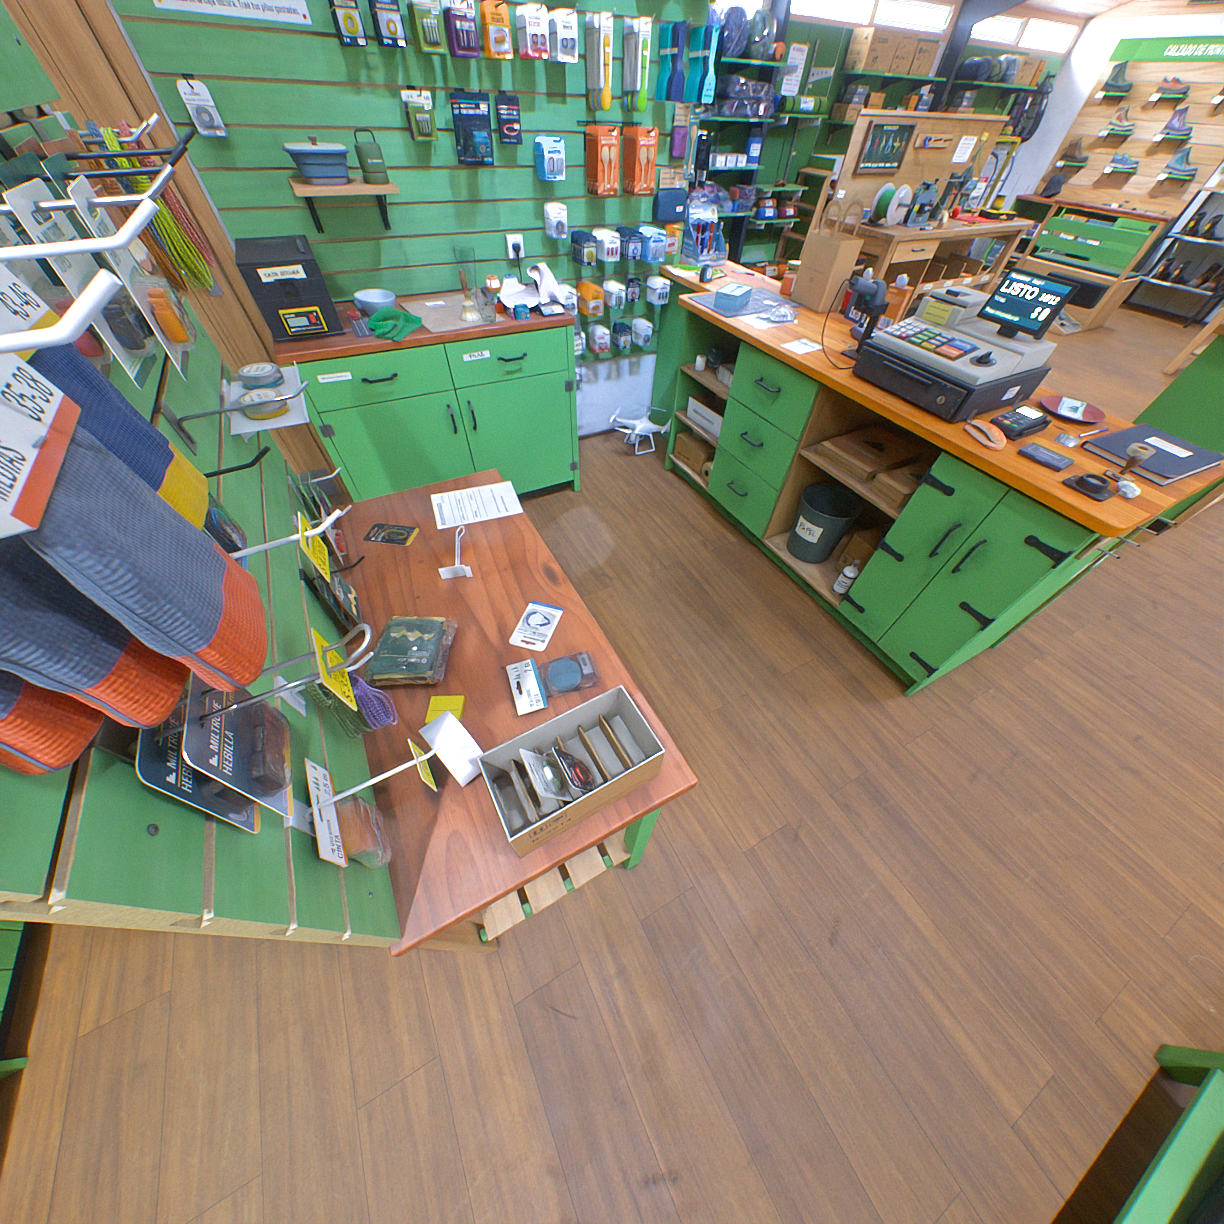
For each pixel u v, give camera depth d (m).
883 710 1.709
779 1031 1.112
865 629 1.791
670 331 2.526
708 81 1.793
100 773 0.244
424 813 0.645
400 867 0.600
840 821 1.440
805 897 1.300
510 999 1.130
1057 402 1.446
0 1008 1.002
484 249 1.964
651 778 0.679
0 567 0.160
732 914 1.266
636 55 1.679
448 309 1.846
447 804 0.654
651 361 2.767
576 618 0.890
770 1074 1.062
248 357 1.858
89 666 0.179
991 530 1.267
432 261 1.909
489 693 0.774
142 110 1.342
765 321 1.856
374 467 1.912
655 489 2.589
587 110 1.806
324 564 0.399
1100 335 4.715
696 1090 1.040
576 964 1.180
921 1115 1.029
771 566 2.206
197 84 1.314
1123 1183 0.975
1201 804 1.523
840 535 1.931
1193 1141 0.918
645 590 2.067
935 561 1.441
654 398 2.909
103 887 0.221
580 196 2.005
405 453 1.933
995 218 3.738
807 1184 0.957
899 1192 0.955
